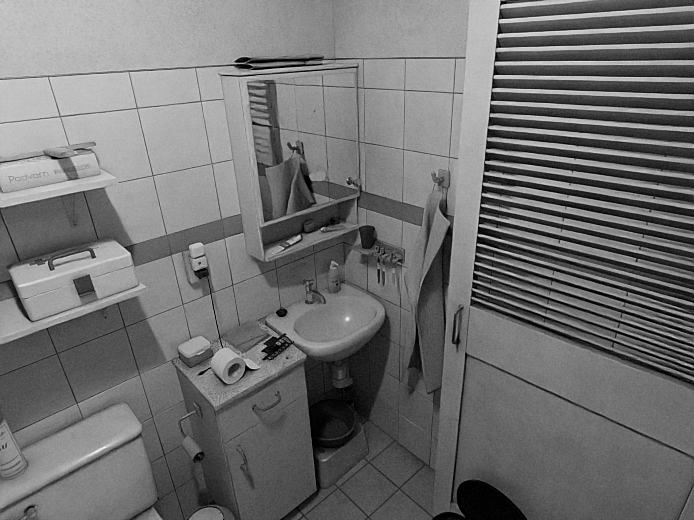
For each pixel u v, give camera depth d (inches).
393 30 59.21
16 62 43.61
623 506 49.81
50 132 46.92
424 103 58.94
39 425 55.26
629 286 41.08
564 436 52.04
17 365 51.55
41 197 40.83
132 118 51.83
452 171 59.11
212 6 54.33
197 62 55.14
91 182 43.25
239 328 69.86
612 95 36.89
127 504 58.88
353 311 79.72
